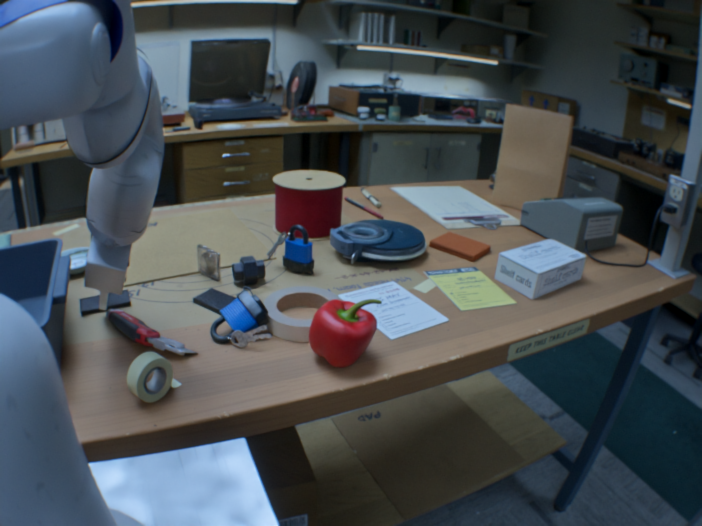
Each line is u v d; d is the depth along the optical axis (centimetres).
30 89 21.9
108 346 60.3
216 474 43.0
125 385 53.7
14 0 21.3
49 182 241.2
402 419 143.1
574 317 74.2
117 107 35.4
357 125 239.0
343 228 89.3
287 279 81.0
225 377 57.0
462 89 332.8
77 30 21.8
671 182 85.6
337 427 138.8
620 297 81.5
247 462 44.8
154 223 100.5
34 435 15.8
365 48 268.5
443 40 308.8
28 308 66.1
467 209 119.4
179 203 250.2
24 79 21.3
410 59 305.8
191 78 253.8
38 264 67.2
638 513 128.4
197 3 234.3
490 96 345.8
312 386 56.7
